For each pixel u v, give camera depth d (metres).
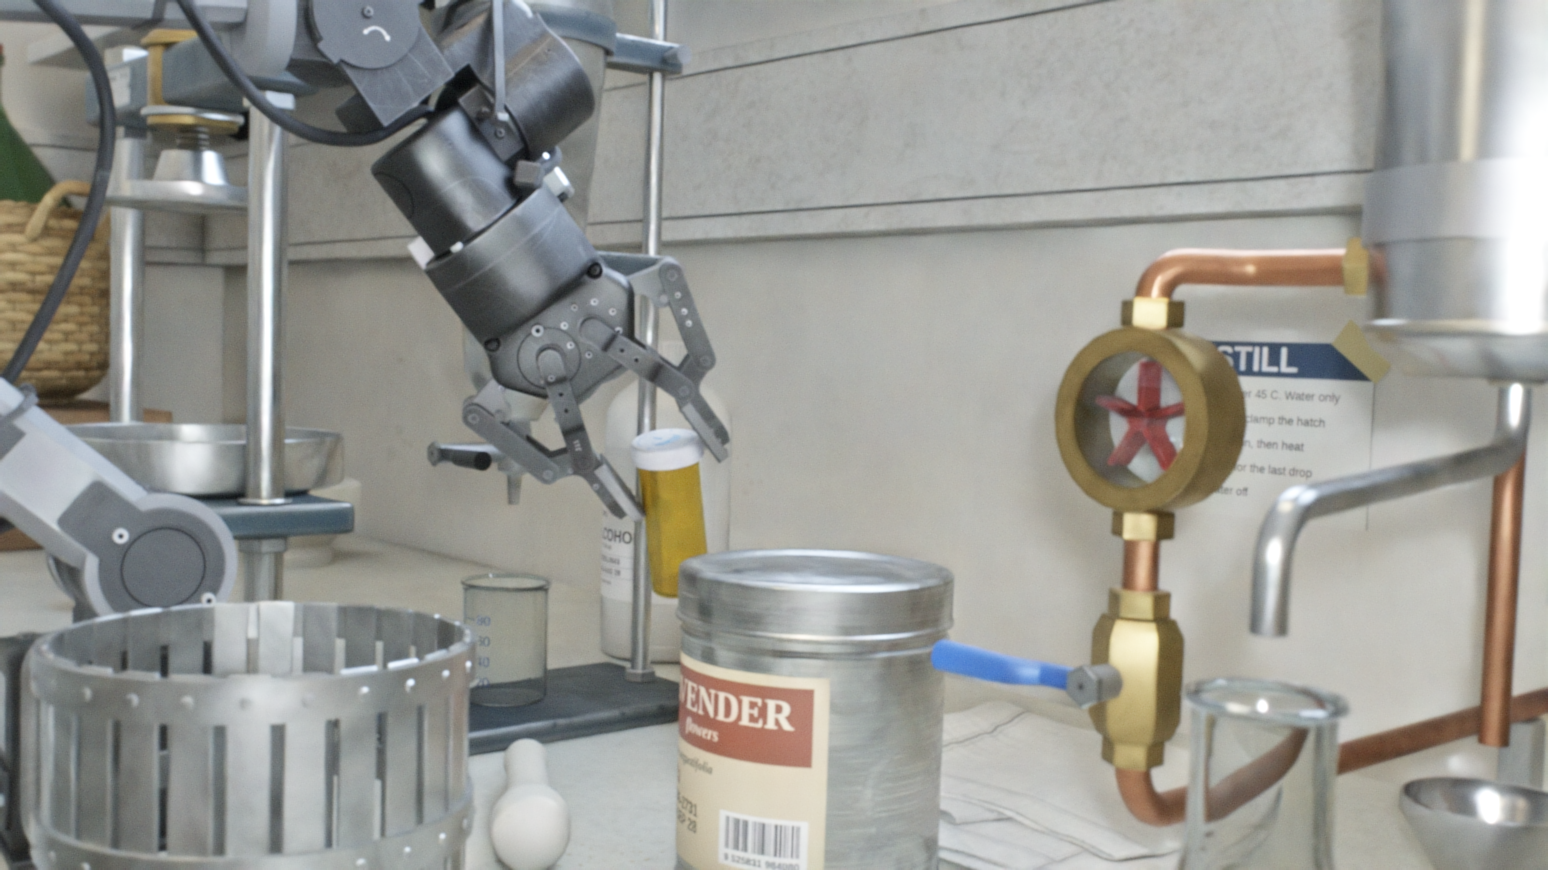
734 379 1.300
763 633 0.600
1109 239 1.012
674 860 0.684
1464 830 0.605
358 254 1.711
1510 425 0.449
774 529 1.264
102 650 0.517
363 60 0.714
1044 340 1.053
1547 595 0.806
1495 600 0.622
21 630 1.152
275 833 0.562
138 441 0.914
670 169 1.287
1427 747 0.646
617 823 0.734
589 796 0.777
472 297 0.756
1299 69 0.859
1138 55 0.939
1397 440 0.867
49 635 0.485
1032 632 1.064
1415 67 0.434
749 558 0.681
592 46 0.883
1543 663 0.809
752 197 1.209
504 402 0.798
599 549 1.451
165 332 2.062
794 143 1.172
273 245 0.904
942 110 1.059
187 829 0.436
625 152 1.334
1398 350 0.444
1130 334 0.504
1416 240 0.433
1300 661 0.914
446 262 0.749
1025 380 1.066
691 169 1.266
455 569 1.525
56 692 0.447
